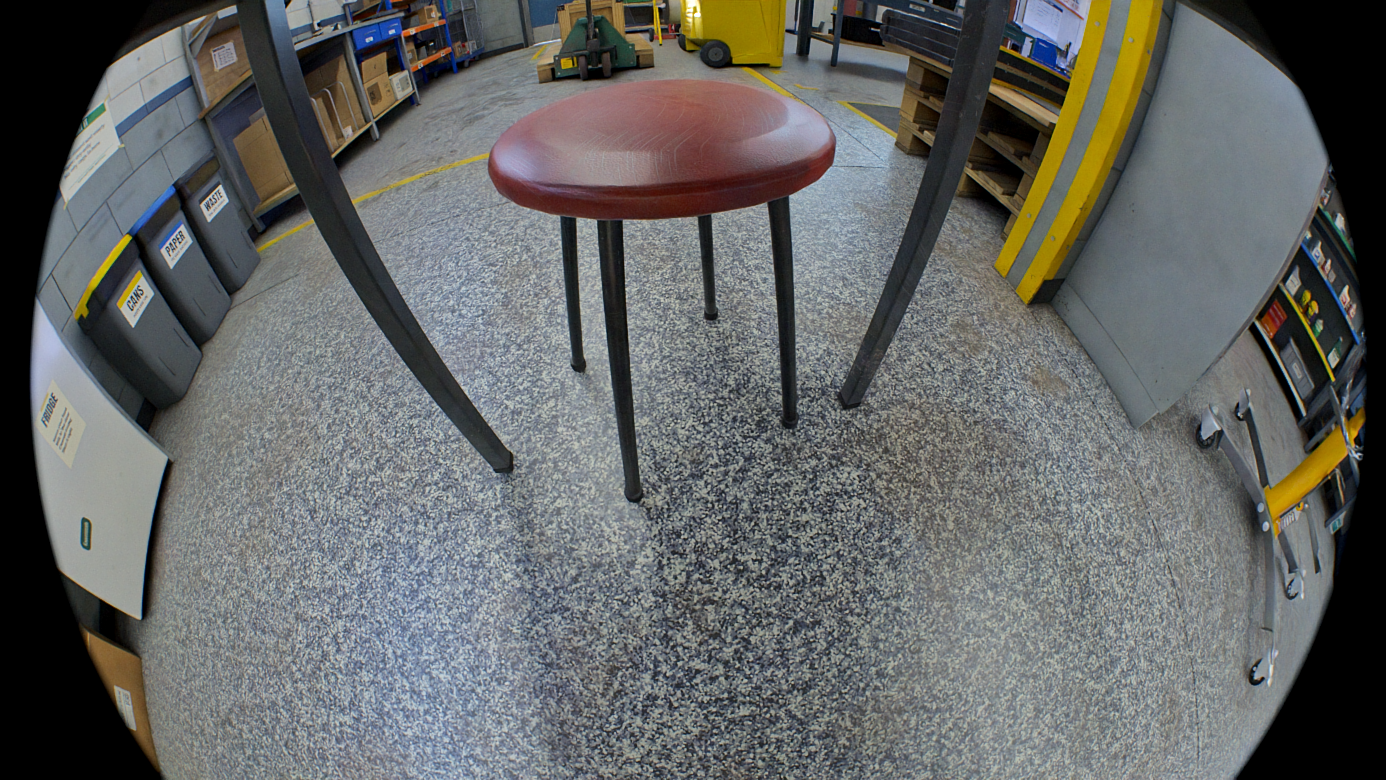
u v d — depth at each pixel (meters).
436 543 0.527
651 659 0.450
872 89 2.124
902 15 0.917
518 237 0.996
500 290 0.867
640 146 0.264
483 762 0.336
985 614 0.452
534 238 0.988
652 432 0.653
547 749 0.363
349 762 0.274
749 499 0.586
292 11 0.984
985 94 0.260
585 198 0.246
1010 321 0.817
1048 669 0.374
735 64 2.354
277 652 0.350
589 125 0.299
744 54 2.235
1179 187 0.370
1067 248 0.700
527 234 1.002
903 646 0.443
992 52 0.224
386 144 1.826
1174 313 0.470
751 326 0.789
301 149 0.178
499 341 0.773
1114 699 0.295
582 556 0.533
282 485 0.551
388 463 0.604
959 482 0.586
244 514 0.494
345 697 0.345
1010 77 0.813
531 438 0.644
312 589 0.443
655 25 3.067
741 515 0.571
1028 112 0.665
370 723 0.331
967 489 0.578
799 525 0.560
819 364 0.734
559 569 0.520
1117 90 0.380
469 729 0.364
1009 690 0.372
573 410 0.677
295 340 0.803
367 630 0.425
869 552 0.530
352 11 1.658
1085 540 0.492
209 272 0.804
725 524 0.563
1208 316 0.374
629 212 0.252
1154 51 0.254
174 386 0.622
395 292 0.332
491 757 0.343
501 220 1.058
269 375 0.728
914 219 0.399
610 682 0.429
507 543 0.538
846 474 0.605
